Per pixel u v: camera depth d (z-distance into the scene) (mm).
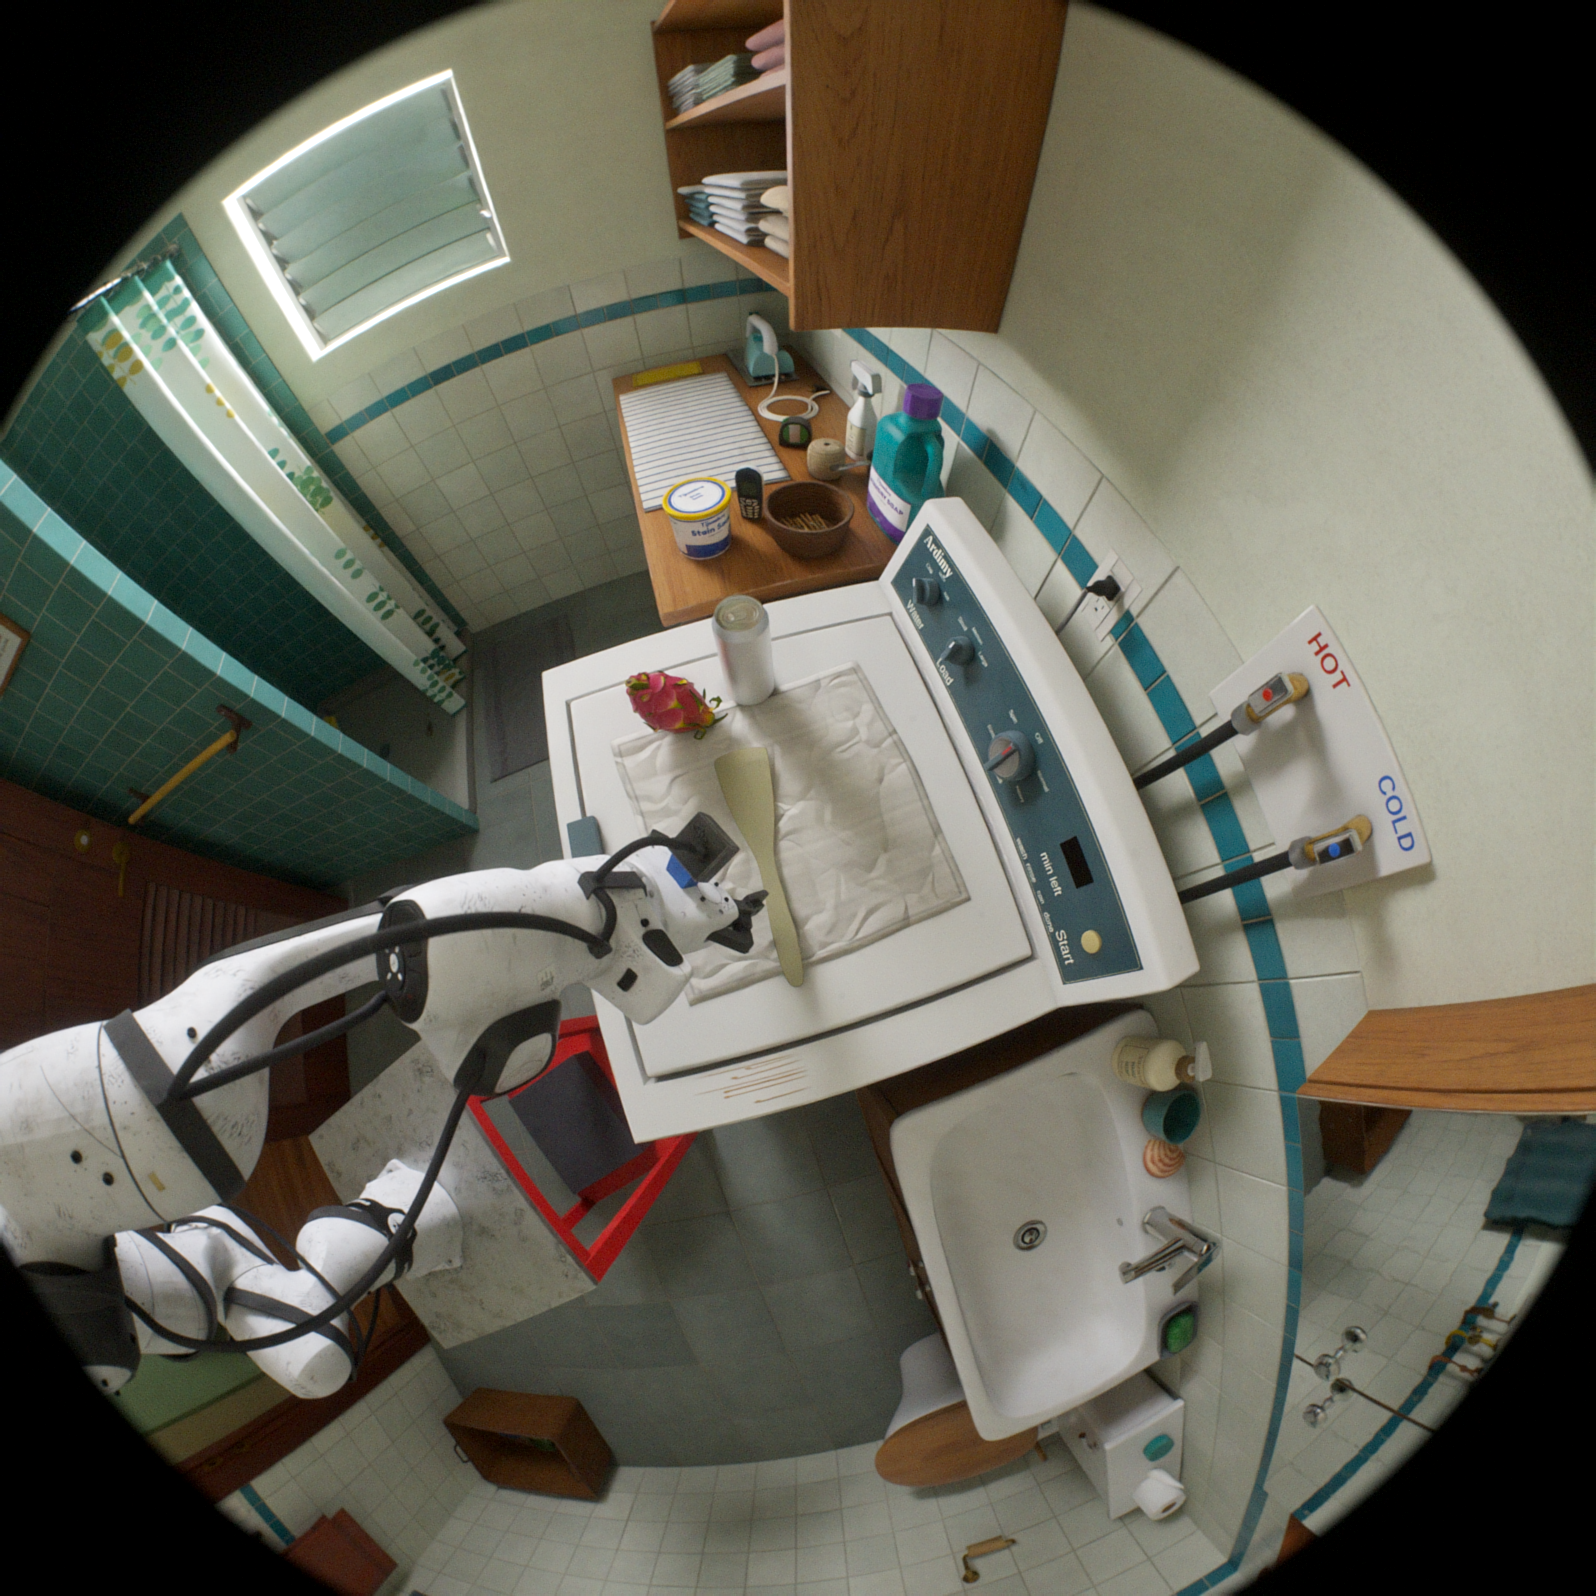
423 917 222
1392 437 111
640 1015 341
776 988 571
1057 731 502
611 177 483
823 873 607
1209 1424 299
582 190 495
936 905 593
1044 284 327
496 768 1665
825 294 382
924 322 431
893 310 412
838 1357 1085
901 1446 648
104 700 375
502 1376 1004
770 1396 1032
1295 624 276
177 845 847
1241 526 296
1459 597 116
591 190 503
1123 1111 582
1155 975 422
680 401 988
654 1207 1262
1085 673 618
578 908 304
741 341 1072
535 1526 479
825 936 586
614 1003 345
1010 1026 555
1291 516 239
